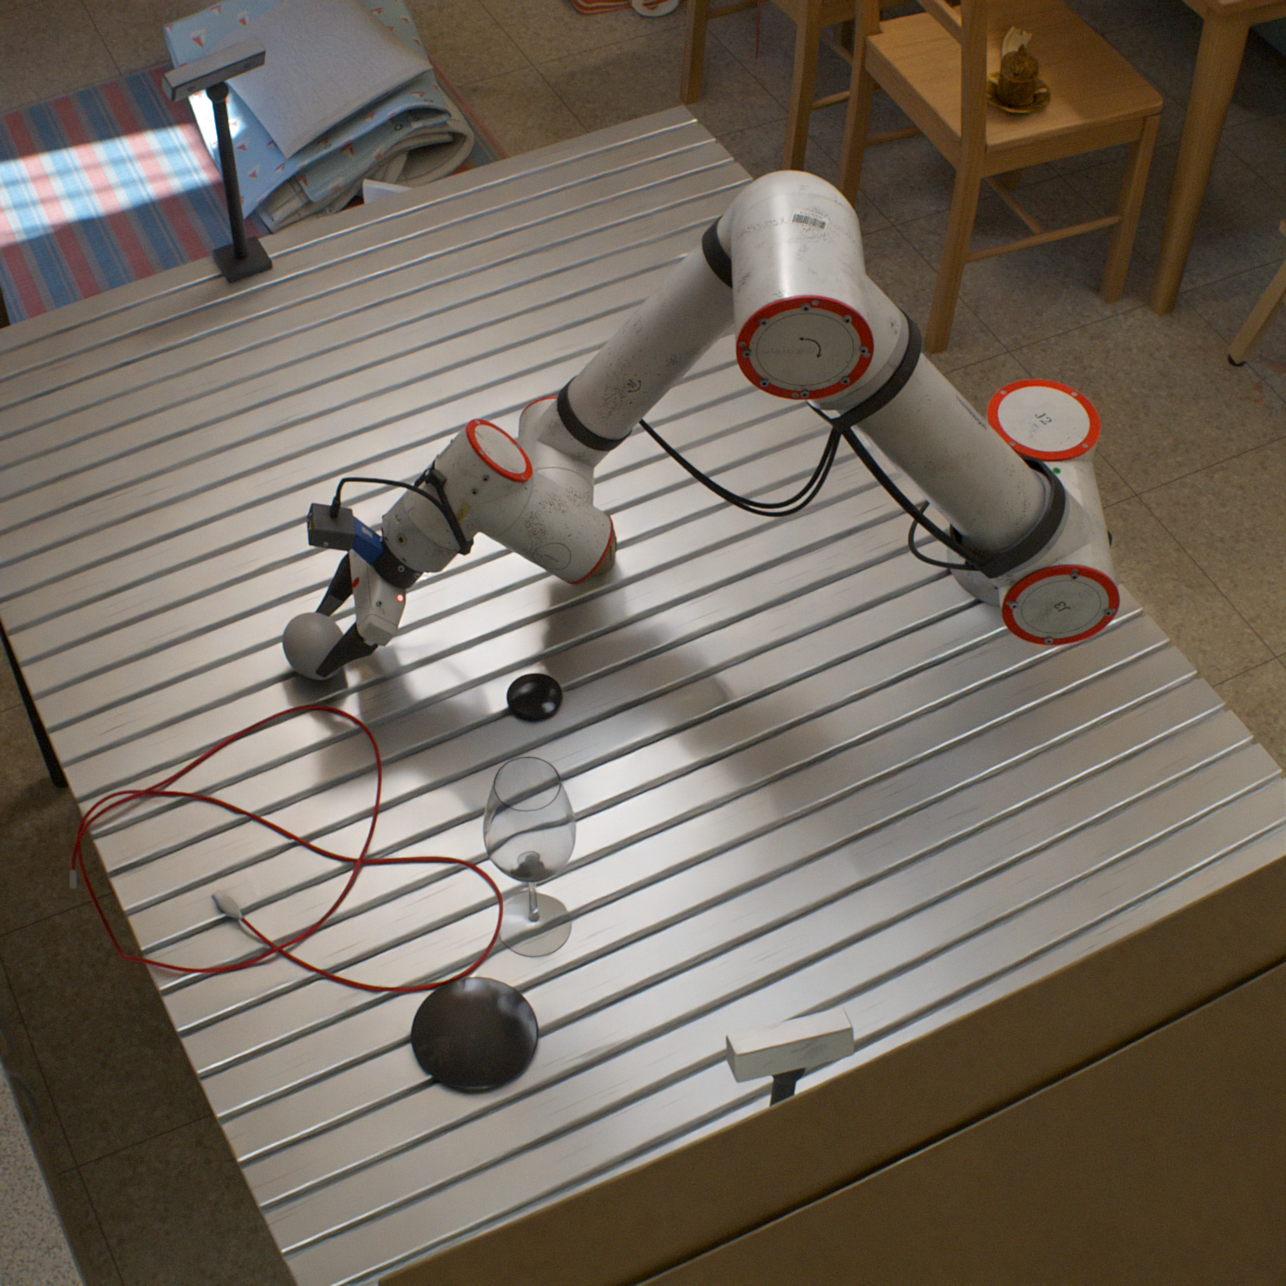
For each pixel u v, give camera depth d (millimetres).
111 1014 2769
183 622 2127
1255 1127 333
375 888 1920
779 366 1718
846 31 4230
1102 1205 324
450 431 2320
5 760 3048
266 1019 1825
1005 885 1931
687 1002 1846
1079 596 1945
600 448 2019
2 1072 1721
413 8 4378
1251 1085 338
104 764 2006
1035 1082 342
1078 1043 346
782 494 2258
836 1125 336
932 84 3431
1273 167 4069
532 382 2368
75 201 3925
